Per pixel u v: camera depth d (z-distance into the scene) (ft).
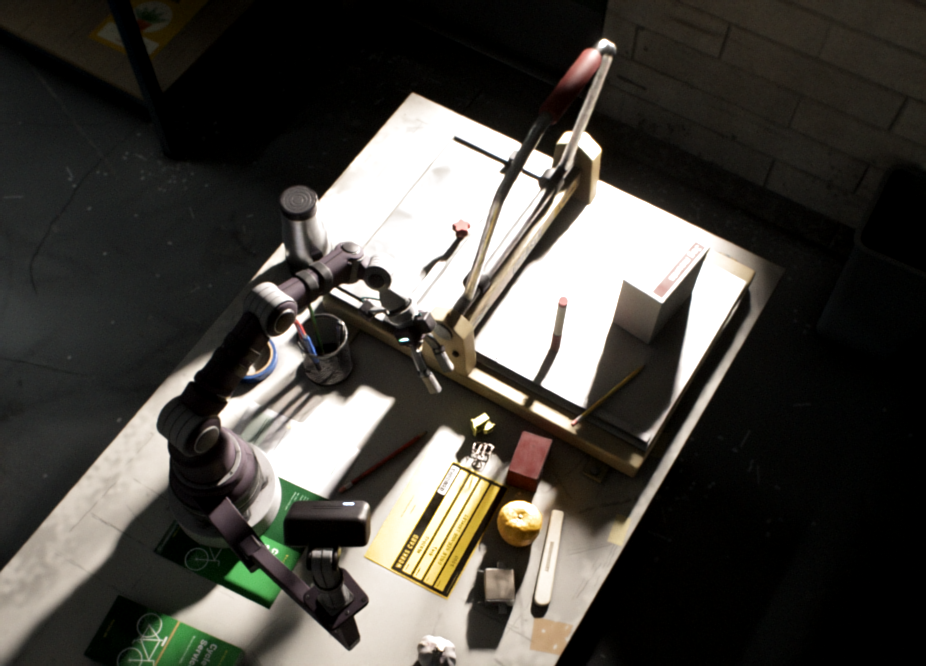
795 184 8.608
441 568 4.945
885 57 7.211
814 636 7.473
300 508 3.561
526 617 4.838
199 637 4.700
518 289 5.479
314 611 3.815
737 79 8.073
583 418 5.079
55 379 8.445
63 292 8.825
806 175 8.465
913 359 8.504
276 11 10.321
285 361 5.462
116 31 9.195
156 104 8.863
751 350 8.547
